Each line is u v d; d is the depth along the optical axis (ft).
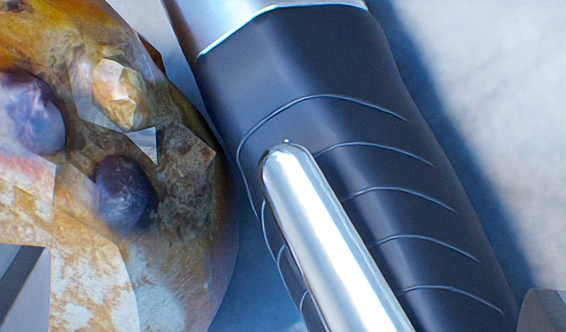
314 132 0.924
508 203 0.993
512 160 0.995
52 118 0.853
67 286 0.942
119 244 0.890
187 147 0.940
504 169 0.997
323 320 0.880
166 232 0.916
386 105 0.942
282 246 0.927
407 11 1.048
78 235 0.887
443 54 1.030
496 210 0.997
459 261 0.897
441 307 0.874
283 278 0.945
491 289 0.901
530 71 0.997
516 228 0.988
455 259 0.896
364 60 0.955
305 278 0.885
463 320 0.874
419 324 0.874
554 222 0.975
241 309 1.087
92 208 0.877
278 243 0.932
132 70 0.890
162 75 0.938
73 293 0.946
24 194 0.871
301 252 0.885
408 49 1.044
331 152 0.919
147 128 0.912
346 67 0.943
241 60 0.939
